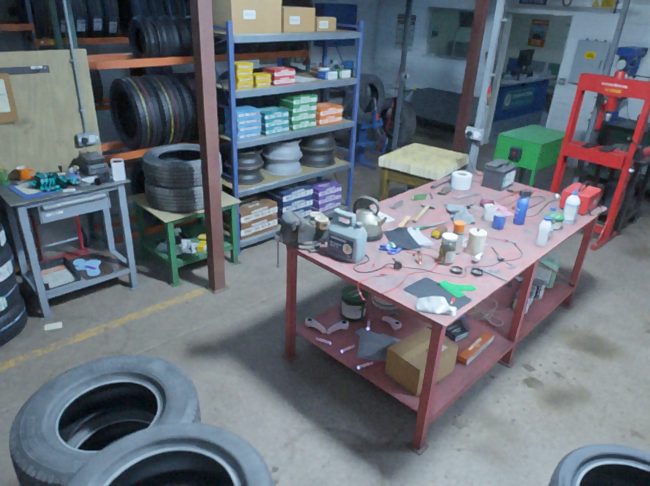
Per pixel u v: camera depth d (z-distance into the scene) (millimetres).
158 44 4334
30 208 3596
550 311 3834
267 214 4884
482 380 3365
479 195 3950
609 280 4650
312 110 4790
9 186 3559
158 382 2226
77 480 1237
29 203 3389
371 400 3154
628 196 5386
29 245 3481
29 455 1845
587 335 3871
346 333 3422
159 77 4512
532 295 3811
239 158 4573
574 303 4270
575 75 7144
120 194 3795
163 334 3645
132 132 4822
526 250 3129
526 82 9060
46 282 3817
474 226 3417
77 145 3911
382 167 4806
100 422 2333
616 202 5119
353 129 5224
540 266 4047
